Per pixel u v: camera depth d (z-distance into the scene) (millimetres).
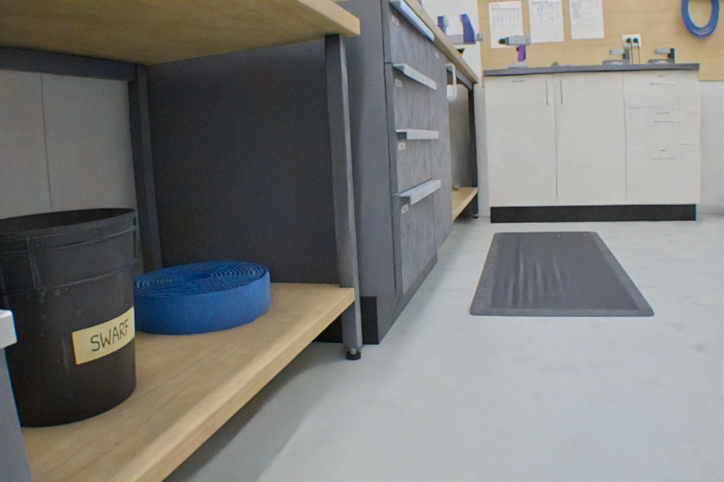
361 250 1431
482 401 1102
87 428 672
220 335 1032
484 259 2420
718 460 796
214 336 1028
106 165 1398
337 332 1487
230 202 1510
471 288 1963
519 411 1046
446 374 1248
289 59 1405
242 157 1480
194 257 1567
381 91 1355
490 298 1793
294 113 1423
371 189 1399
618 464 831
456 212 2531
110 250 705
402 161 1434
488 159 3293
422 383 1209
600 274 2004
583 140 3130
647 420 956
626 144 3066
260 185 1478
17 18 823
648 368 1179
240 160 1483
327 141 1411
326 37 1260
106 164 1398
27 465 421
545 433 955
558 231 2954
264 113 1445
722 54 3189
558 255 2364
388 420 1051
